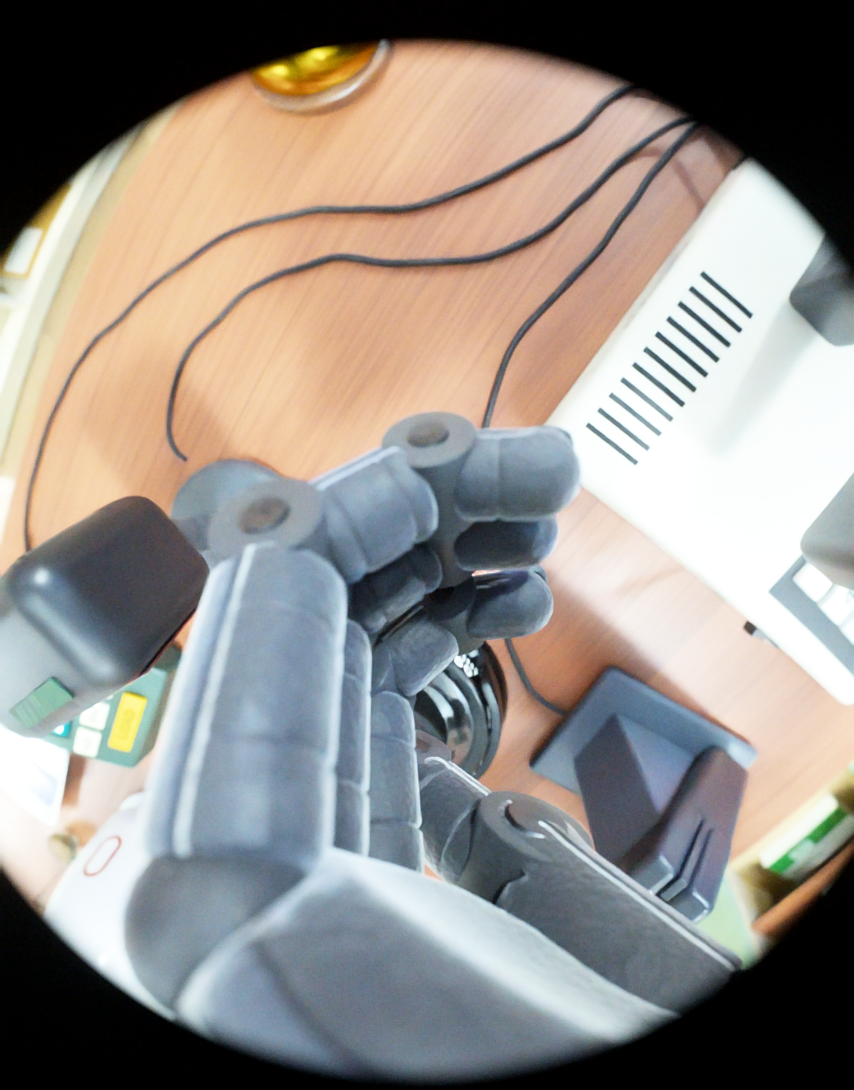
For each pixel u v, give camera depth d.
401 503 0.065
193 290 0.259
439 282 0.240
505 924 0.059
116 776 0.393
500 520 0.084
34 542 0.331
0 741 0.403
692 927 0.057
